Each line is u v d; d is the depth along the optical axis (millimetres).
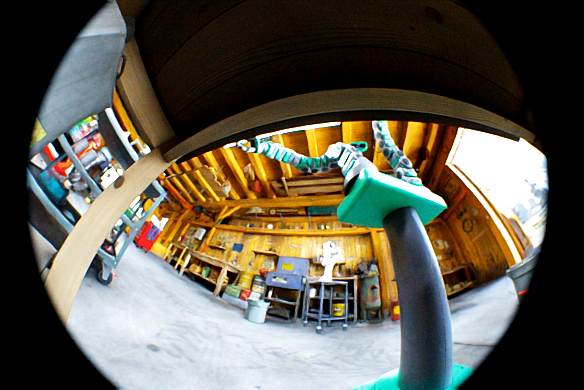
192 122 267
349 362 309
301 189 3629
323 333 933
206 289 2255
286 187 3603
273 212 4371
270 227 3767
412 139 2360
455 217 1658
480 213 869
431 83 105
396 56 104
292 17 97
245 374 198
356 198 410
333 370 257
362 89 115
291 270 2694
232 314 1141
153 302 443
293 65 165
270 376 215
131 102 138
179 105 231
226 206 5139
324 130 2890
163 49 113
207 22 93
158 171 241
